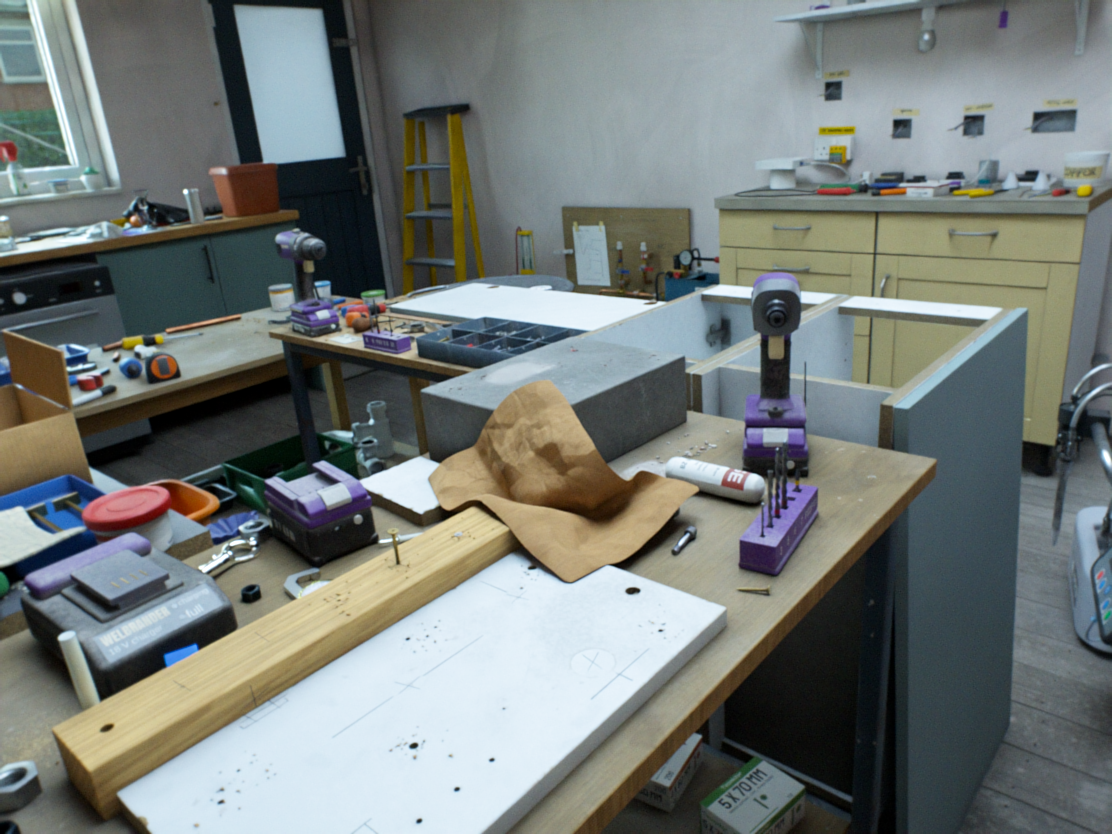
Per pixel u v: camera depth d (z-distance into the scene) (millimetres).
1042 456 2740
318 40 4553
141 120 3907
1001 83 2820
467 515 858
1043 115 2799
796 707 1368
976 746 1504
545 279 2772
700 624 693
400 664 672
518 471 929
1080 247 2397
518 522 827
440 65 4491
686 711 621
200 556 911
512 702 618
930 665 1230
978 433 1289
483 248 4711
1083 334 2652
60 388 1168
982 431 1305
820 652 1302
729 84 3454
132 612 713
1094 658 1879
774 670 1374
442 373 1634
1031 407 2622
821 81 3207
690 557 831
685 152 3685
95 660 673
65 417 1153
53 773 609
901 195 2751
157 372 1948
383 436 2636
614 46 3754
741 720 1459
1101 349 2870
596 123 3947
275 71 4397
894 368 2872
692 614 707
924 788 1277
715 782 1281
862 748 1138
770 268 3055
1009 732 1686
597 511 926
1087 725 1688
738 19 3344
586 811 539
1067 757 1613
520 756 565
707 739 1457
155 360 1939
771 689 1391
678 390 1156
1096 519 2090
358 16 4676
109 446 3474
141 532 947
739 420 1264
